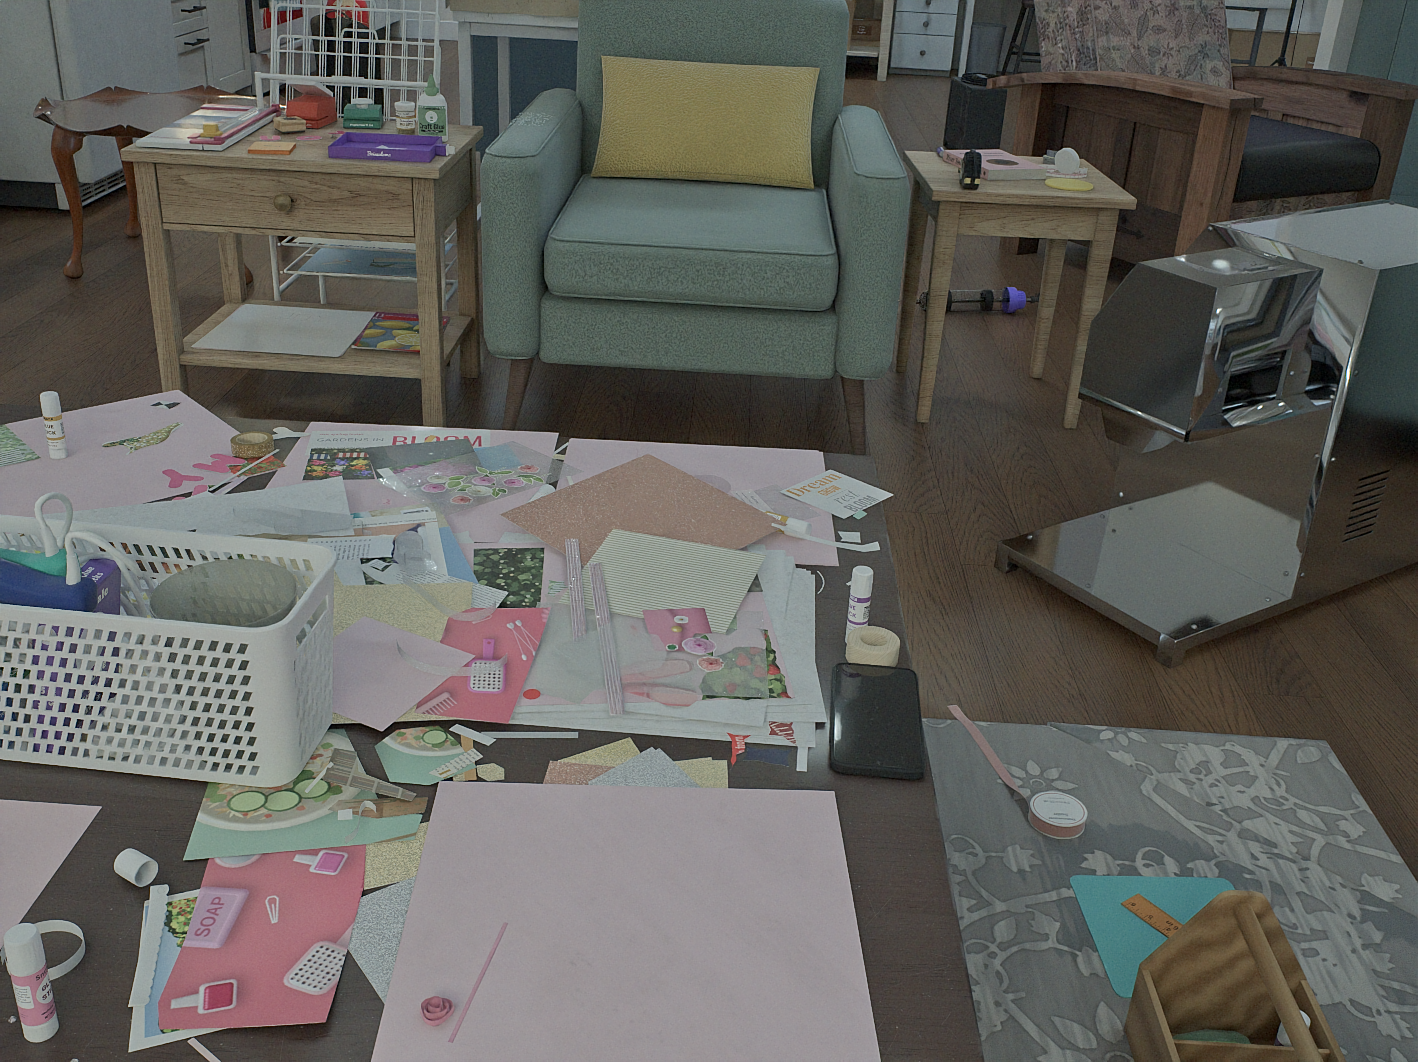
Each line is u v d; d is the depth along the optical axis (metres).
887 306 2.680
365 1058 0.823
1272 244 2.178
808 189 3.104
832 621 1.326
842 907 0.958
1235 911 1.376
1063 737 1.956
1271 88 4.317
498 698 1.162
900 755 1.115
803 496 1.576
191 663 0.990
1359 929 1.624
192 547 1.094
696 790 1.068
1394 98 3.963
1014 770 1.878
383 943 0.908
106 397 2.964
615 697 1.169
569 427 2.939
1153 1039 1.369
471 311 3.105
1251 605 2.251
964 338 3.635
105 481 1.527
